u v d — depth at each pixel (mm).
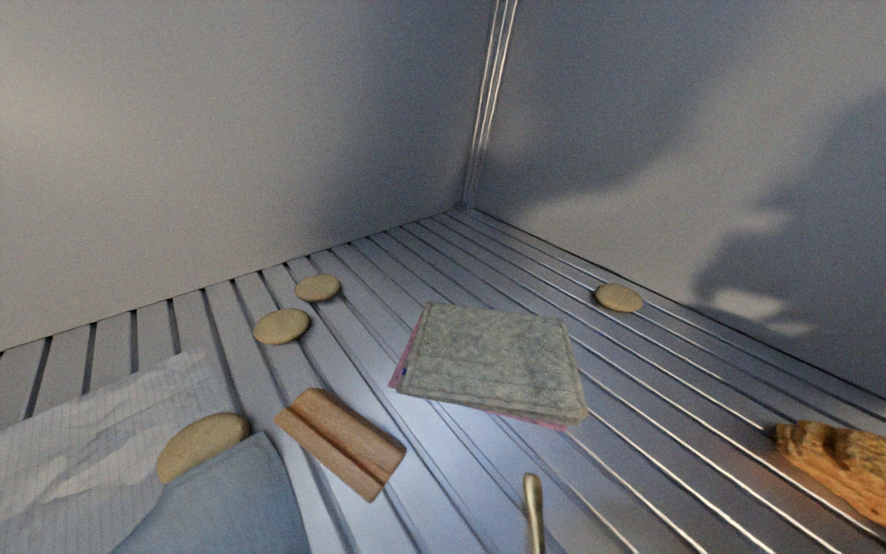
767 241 283
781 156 239
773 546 200
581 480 229
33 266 263
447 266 459
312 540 196
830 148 217
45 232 248
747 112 237
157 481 220
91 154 225
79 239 267
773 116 228
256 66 240
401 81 325
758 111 232
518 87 376
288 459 234
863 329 271
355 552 198
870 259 239
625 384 298
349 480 198
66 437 242
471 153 498
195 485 206
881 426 271
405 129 382
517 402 260
